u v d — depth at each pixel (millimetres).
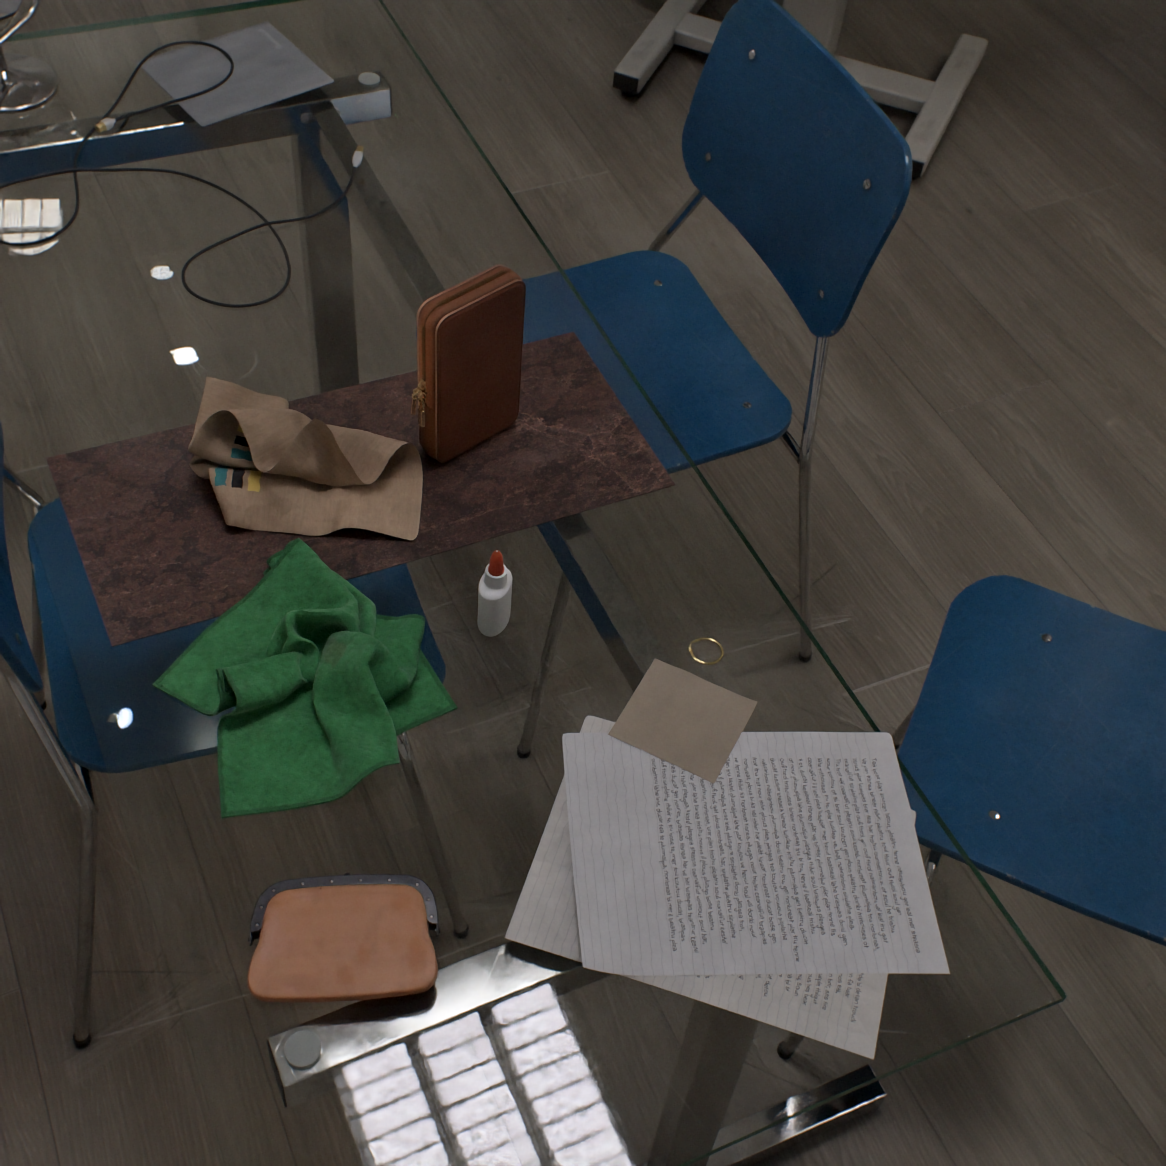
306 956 1108
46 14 3205
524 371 1542
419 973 1107
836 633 2308
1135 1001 1960
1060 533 2472
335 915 1130
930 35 3401
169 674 1271
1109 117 3235
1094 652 1736
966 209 3011
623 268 2113
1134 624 1760
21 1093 1793
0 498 1591
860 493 2501
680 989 1124
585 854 1186
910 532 2452
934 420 2624
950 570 2405
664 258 2130
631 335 2040
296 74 1842
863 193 1749
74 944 1909
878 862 1203
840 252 1788
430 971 1108
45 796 2039
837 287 1797
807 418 1910
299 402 1490
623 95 3188
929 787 1600
